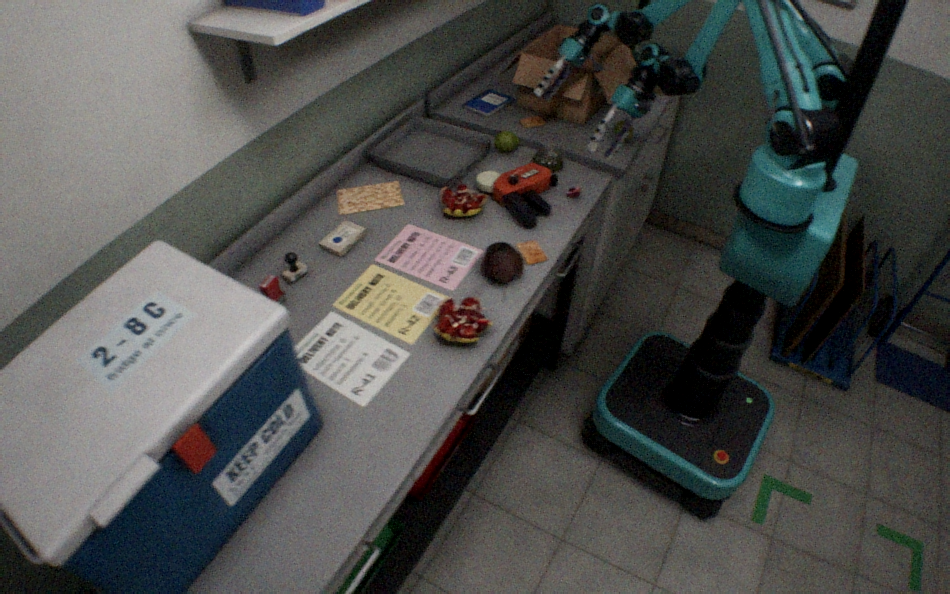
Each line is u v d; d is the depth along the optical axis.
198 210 1.133
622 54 1.717
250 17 0.908
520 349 1.940
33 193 0.790
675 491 1.715
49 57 0.724
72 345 0.716
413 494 1.527
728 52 2.030
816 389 2.077
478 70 1.927
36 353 0.705
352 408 1.015
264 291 1.133
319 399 1.028
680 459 1.637
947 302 2.113
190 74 0.978
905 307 2.087
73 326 0.740
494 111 1.754
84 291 0.947
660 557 1.657
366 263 1.278
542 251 1.295
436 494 1.579
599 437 1.846
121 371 0.686
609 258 2.032
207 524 0.769
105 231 0.946
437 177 1.443
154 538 0.670
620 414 1.752
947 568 1.529
